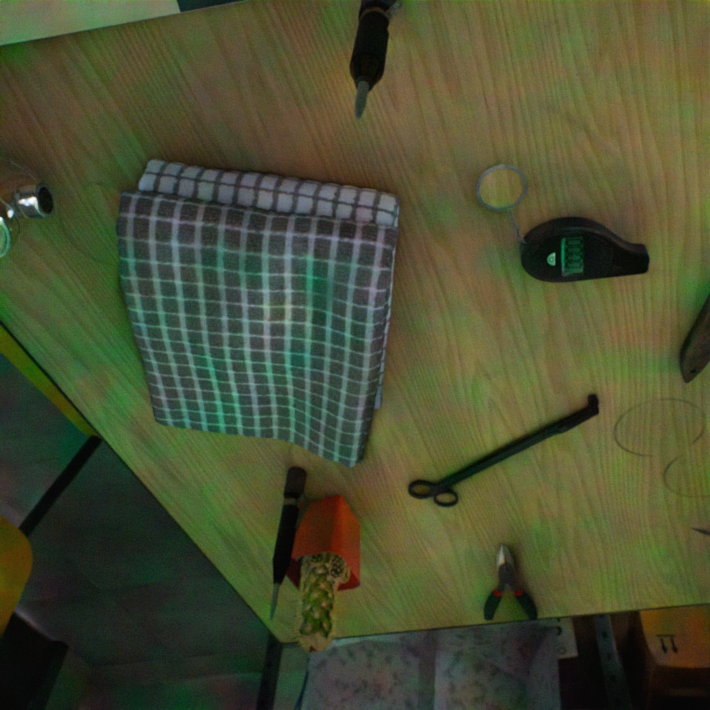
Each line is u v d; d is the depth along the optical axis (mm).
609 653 1628
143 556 2099
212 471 591
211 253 359
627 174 386
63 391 539
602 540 614
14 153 406
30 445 1783
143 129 390
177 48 359
